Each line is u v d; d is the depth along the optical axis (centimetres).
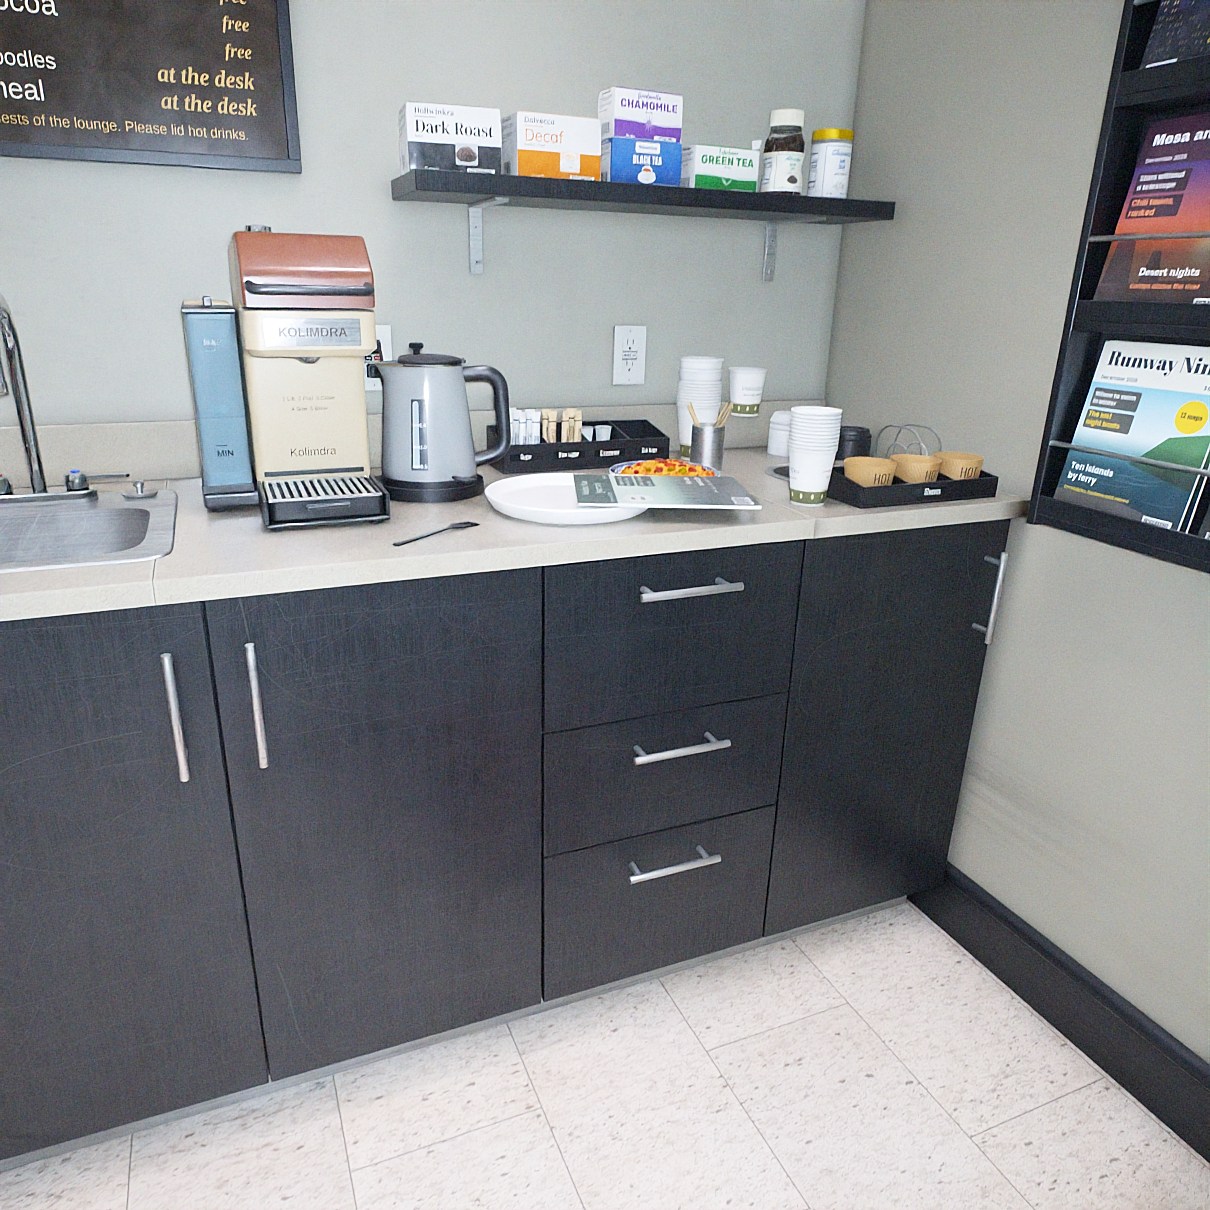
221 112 140.9
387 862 129.7
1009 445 157.7
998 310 156.5
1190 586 130.5
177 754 108.2
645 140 155.7
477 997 144.6
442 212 159.5
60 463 147.3
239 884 121.7
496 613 123.5
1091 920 153.1
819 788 159.7
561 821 139.6
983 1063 153.4
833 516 139.3
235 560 111.1
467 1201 128.4
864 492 143.5
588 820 141.6
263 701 114.6
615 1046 155.3
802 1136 139.4
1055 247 144.6
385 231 156.9
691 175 161.4
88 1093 123.1
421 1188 130.1
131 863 114.8
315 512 125.2
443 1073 149.2
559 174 150.0
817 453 141.3
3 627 100.1
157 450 152.3
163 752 111.8
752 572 138.3
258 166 144.7
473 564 117.6
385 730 122.7
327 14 143.0
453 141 142.1
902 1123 141.9
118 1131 136.0
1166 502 125.8
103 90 134.2
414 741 125.0
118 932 117.2
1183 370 124.7
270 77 141.9
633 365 182.7
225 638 110.2
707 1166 134.3
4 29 127.4
